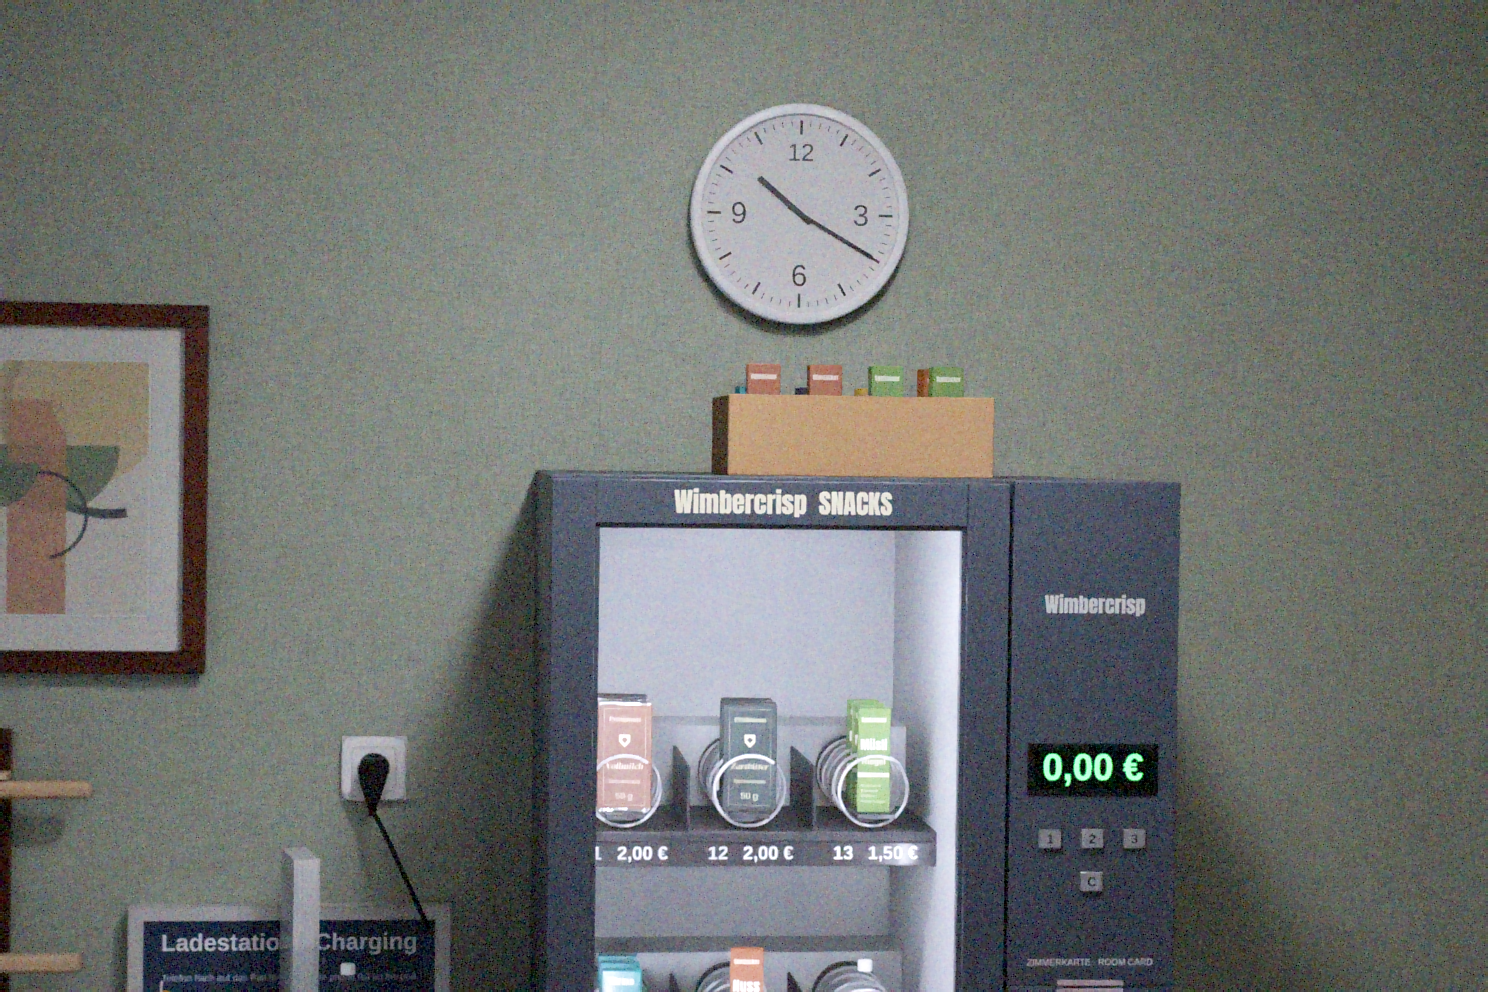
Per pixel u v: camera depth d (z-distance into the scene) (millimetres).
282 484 3367
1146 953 2815
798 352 3431
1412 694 3523
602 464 3408
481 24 3382
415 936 3362
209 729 3363
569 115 3395
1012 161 3455
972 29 3446
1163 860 2815
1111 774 2805
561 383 3400
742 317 3423
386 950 3359
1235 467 3493
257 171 3356
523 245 3392
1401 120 3507
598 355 3404
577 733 2749
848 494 2772
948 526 2785
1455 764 3531
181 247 3348
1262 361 3494
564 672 2746
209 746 3363
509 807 3403
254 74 3354
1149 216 3475
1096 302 3470
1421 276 3514
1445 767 3529
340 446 3373
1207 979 3501
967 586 2788
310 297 3366
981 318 3454
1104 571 2802
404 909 3361
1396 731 3522
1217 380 3488
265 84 3355
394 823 3389
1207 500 3490
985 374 3456
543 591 3006
